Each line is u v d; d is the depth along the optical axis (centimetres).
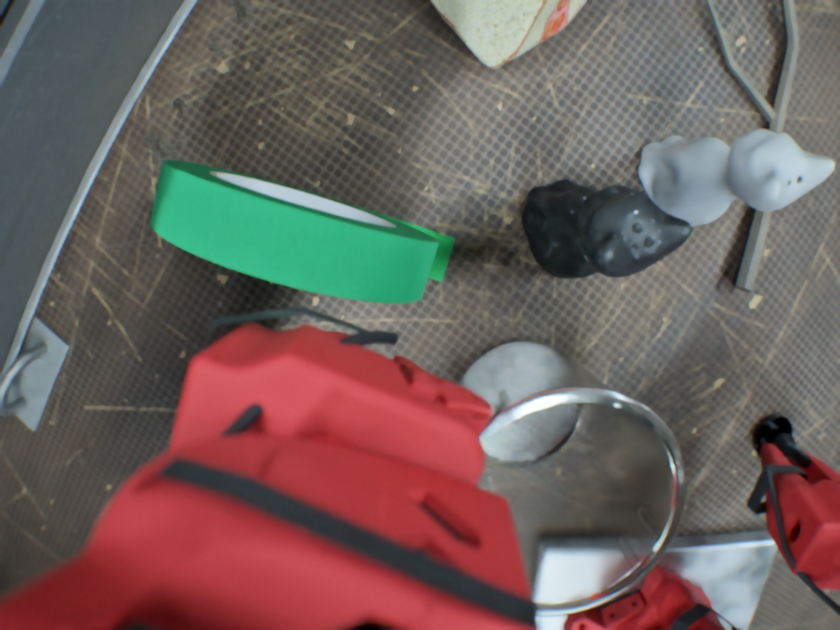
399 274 18.8
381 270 18.1
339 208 25.6
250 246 16.2
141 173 27.6
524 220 27.2
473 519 8.8
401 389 10.8
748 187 17.6
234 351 11.1
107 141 27.5
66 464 31.1
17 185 22.2
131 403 30.1
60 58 19.9
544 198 24.3
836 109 26.3
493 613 6.6
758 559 30.0
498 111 26.9
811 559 19.9
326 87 26.8
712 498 30.9
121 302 29.0
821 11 25.2
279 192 25.0
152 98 26.9
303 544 6.5
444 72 26.6
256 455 8.0
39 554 32.7
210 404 10.2
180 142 27.3
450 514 8.8
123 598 5.2
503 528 8.9
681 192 23.6
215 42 26.2
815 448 30.2
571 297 28.6
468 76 26.6
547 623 30.8
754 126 26.7
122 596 5.2
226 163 27.5
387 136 27.2
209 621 6.2
